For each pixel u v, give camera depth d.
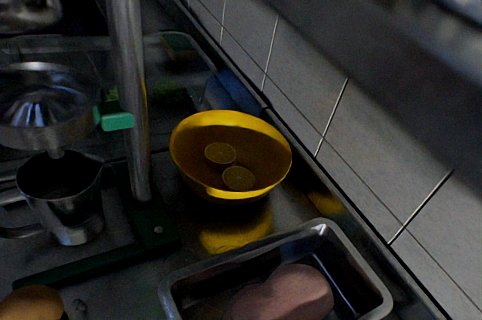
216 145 0.597
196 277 0.406
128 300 0.425
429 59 0.113
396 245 0.498
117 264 0.444
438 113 0.115
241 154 0.632
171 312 0.364
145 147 0.422
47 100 0.328
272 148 0.605
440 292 0.454
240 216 0.552
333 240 0.494
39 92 0.331
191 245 0.496
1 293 0.398
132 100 0.365
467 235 0.399
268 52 0.643
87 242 0.464
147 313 0.420
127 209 0.493
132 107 0.372
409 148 0.435
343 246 0.479
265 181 0.596
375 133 0.476
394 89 0.128
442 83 0.112
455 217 0.406
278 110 0.666
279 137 0.589
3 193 0.376
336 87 0.516
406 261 0.490
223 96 0.767
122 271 0.448
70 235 0.434
